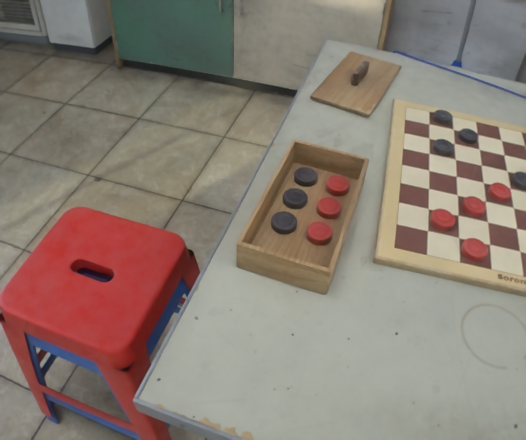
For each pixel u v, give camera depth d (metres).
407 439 0.389
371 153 0.676
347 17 1.769
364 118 0.739
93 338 0.723
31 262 0.829
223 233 0.563
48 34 2.440
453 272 0.510
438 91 0.809
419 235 0.550
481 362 0.441
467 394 0.418
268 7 1.854
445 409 0.408
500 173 0.634
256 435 0.395
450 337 0.463
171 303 0.859
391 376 0.434
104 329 0.737
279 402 0.417
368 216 0.586
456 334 0.465
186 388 0.425
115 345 0.716
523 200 0.595
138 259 0.840
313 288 0.500
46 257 0.838
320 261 0.528
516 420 0.396
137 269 0.824
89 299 0.777
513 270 0.511
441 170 0.636
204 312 0.485
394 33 2.159
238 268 0.527
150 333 0.785
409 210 0.579
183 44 2.115
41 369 1.005
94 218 0.910
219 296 0.500
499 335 0.462
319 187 0.615
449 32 2.054
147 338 0.777
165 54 2.186
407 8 2.053
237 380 0.432
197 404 0.414
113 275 0.842
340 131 0.713
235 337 0.465
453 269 0.513
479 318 0.478
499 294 0.500
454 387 0.423
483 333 0.465
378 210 0.593
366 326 0.474
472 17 1.966
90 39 2.372
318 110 0.753
